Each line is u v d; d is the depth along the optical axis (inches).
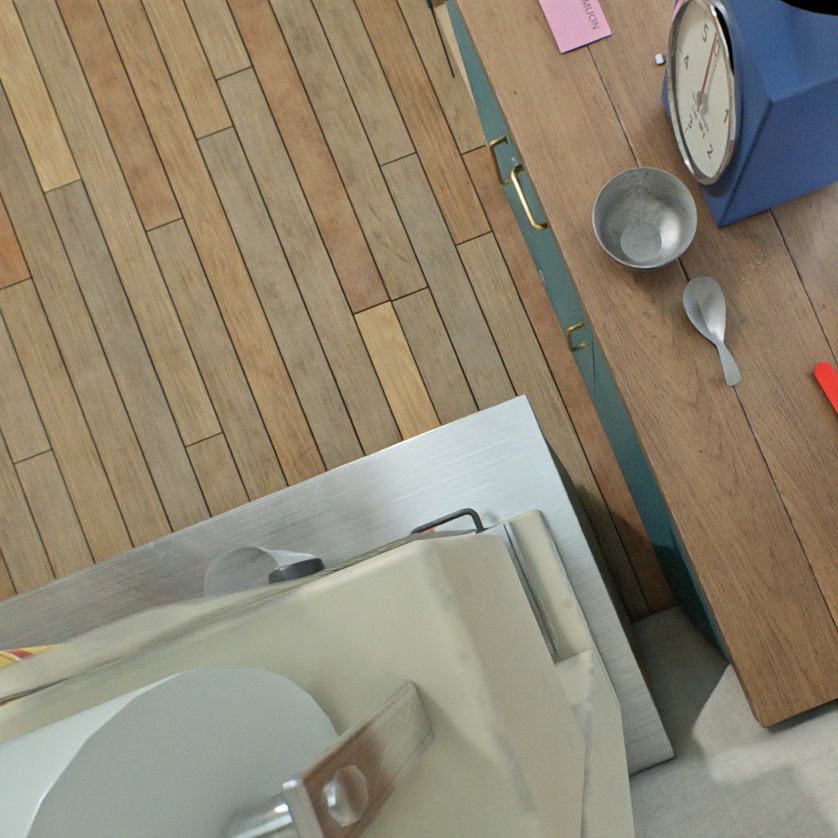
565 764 10.63
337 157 63.64
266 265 63.03
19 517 61.66
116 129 63.65
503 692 8.58
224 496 61.87
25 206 63.21
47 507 61.72
